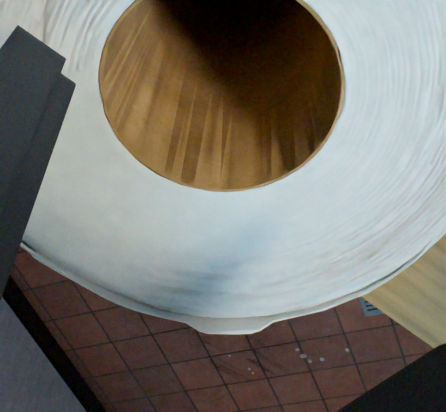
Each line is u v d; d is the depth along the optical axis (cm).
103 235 12.8
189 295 13.5
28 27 10.5
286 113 13.4
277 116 13.5
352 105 10.5
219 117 14.4
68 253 13.3
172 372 198.2
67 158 11.8
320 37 13.5
